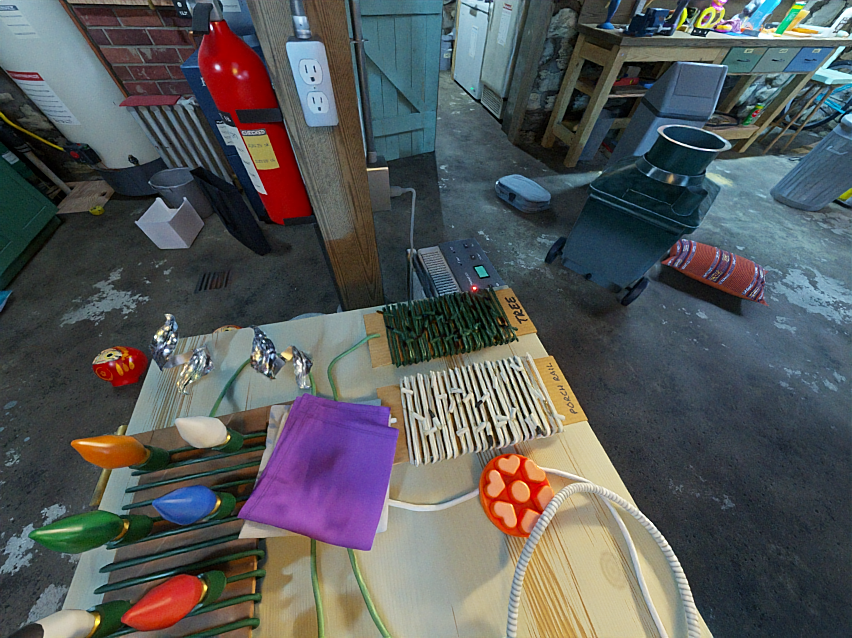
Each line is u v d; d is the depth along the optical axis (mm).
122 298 1534
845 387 1385
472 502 313
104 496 303
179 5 1185
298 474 309
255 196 1792
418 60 2146
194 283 1620
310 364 392
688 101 1817
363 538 278
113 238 1825
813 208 2375
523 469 313
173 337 368
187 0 403
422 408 355
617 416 1250
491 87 3253
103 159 1832
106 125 1725
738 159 2984
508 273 1778
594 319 1581
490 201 2282
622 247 1442
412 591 268
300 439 330
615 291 1701
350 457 322
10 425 1126
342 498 299
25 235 1636
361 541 277
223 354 411
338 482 308
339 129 526
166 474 301
